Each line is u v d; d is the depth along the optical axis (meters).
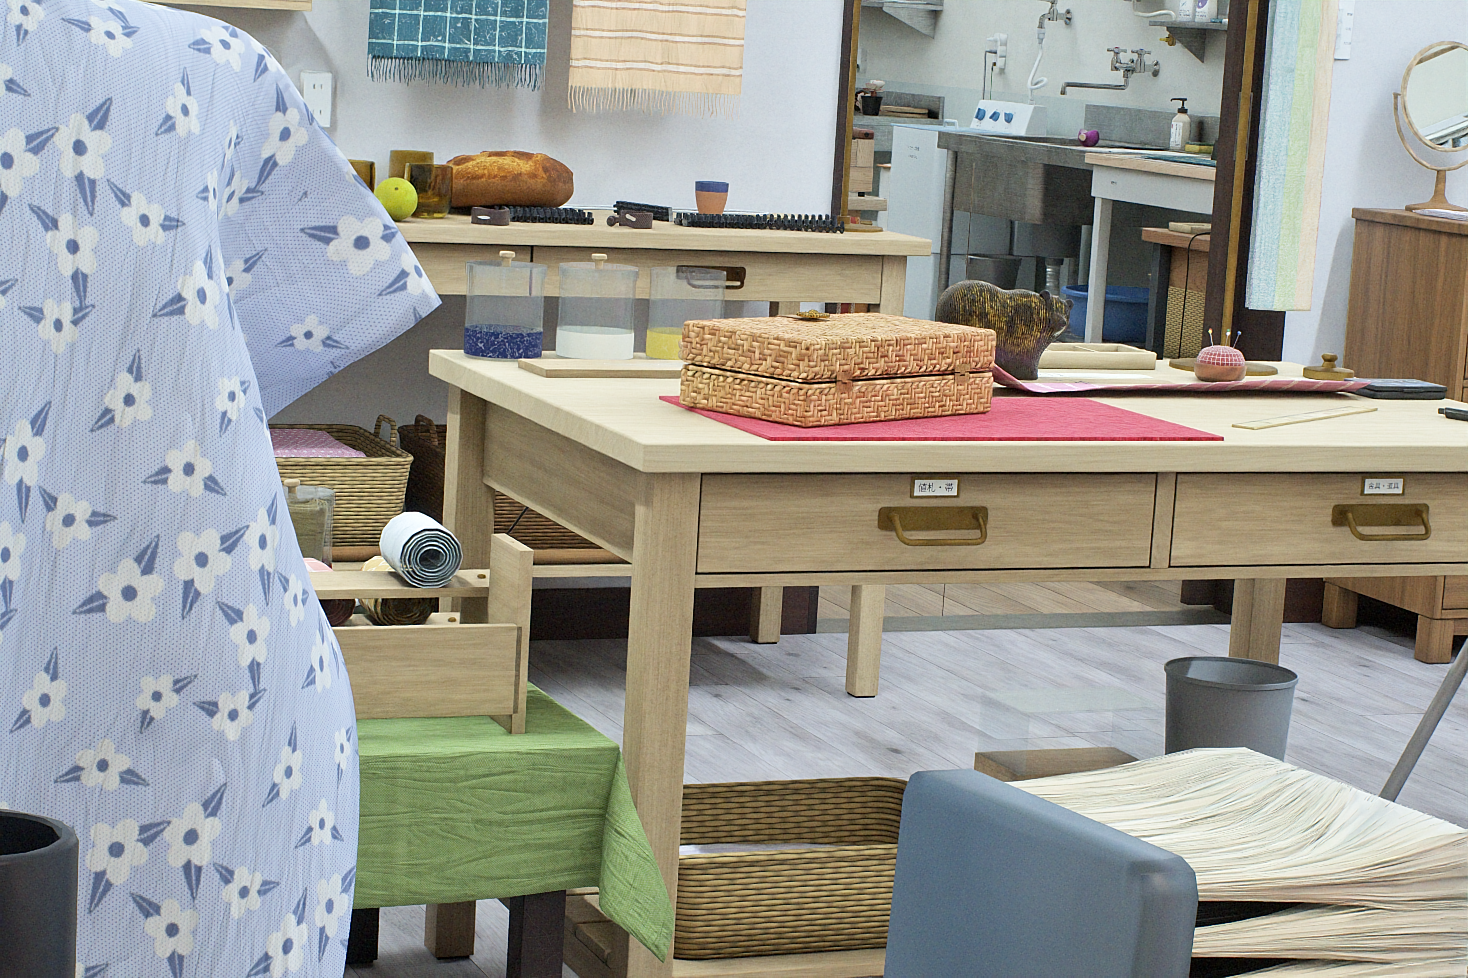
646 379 3.502
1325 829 0.543
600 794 3.022
